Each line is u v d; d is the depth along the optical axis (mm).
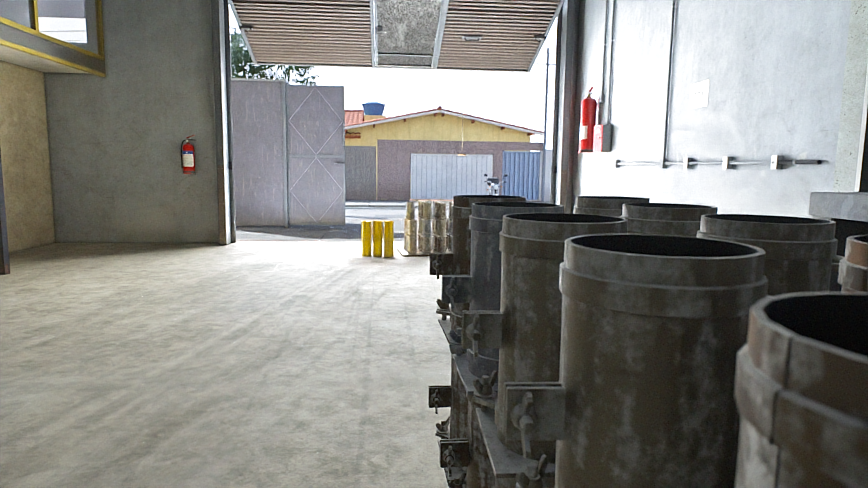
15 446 2238
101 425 2426
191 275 5699
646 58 6019
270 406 2640
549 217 566
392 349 3484
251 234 9089
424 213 7138
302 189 10048
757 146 4233
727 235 510
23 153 7148
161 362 3203
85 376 2978
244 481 2013
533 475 412
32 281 5314
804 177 3760
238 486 1981
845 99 3261
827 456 141
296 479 2030
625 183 6535
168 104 7756
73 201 7804
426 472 2088
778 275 489
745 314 296
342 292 5028
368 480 2030
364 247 6998
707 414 299
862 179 2366
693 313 289
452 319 874
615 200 835
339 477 2047
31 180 7312
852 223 2581
